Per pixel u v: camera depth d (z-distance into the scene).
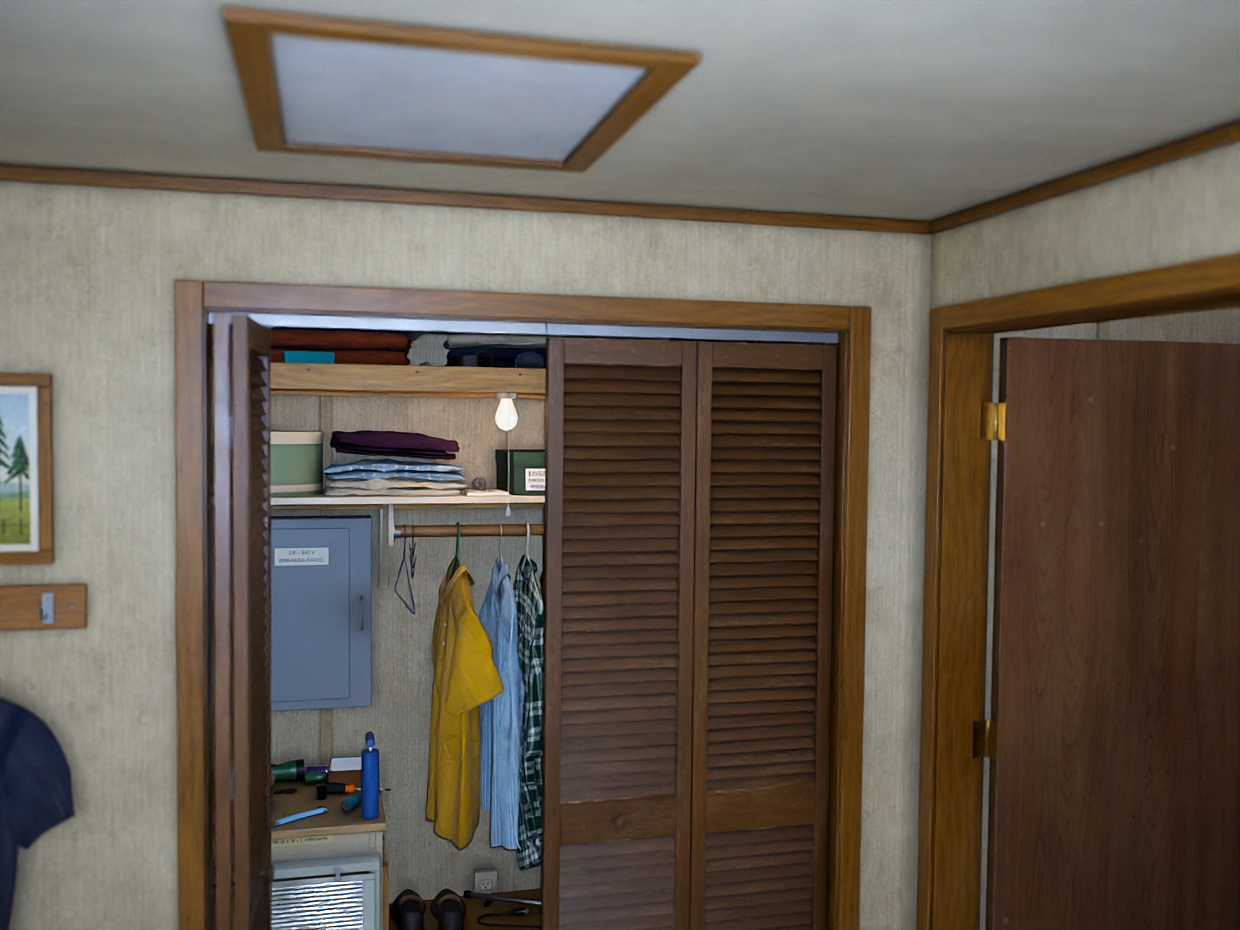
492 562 3.515
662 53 1.485
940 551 2.702
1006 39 1.437
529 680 3.011
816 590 2.757
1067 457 2.720
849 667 2.724
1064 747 2.752
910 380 2.745
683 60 1.494
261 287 2.348
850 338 2.688
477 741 3.145
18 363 2.250
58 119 1.875
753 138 1.951
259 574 2.322
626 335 2.599
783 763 2.758
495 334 3.064
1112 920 2.803
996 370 2.803
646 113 1.800
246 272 2.351
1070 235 2.230
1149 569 2.782
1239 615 2.845
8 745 2.227
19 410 2.239
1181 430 2.785
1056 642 2.735
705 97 1.708
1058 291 2.248
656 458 2.632
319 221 2.383
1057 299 2.251
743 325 2.620
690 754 2.682
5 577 2.261
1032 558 2.711
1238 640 2.848
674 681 2.679
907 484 2.755
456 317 2.464
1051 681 2.737
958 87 1.644
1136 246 2.049
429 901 3.445
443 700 3.088
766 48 1.482
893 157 2.079
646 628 2.644
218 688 2.107
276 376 2.739
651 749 2.669
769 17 1.368
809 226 2.645
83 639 2.303
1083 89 1.647
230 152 2.095
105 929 2.337
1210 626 2.828
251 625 2.224
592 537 2.602
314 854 3.074
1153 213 2.007
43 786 2.277
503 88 1.656
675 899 2.690
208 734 2.382
